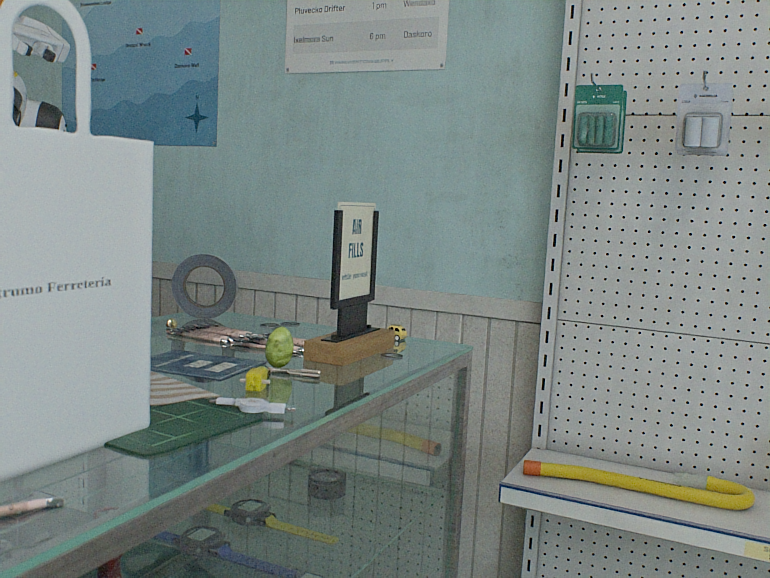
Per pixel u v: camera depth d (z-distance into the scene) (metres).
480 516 1.721
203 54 1.939
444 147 1.681
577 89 1.369
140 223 0.744
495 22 1.607
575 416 1.553
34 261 0.636
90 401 0.708
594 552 1.560
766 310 1.383
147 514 0.604
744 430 1.417
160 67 2.002
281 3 1.829
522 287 1.632
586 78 1.485
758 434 1.407
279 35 1.839
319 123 1.812
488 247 1.657
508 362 1.661
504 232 1.638
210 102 1.942
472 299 1.676
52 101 2.187
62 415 0.679
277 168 1.874
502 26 1.601
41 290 0.646
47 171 0.639
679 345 1.454
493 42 1.612
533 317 1.620
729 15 1.367
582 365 1.538
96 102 2.111
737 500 1.296
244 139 1.909
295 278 1.871
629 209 1.472
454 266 1.695
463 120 1.656
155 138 2.031
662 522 1.249
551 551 1.600
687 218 1.428
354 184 1.786
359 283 1.215
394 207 1.746
